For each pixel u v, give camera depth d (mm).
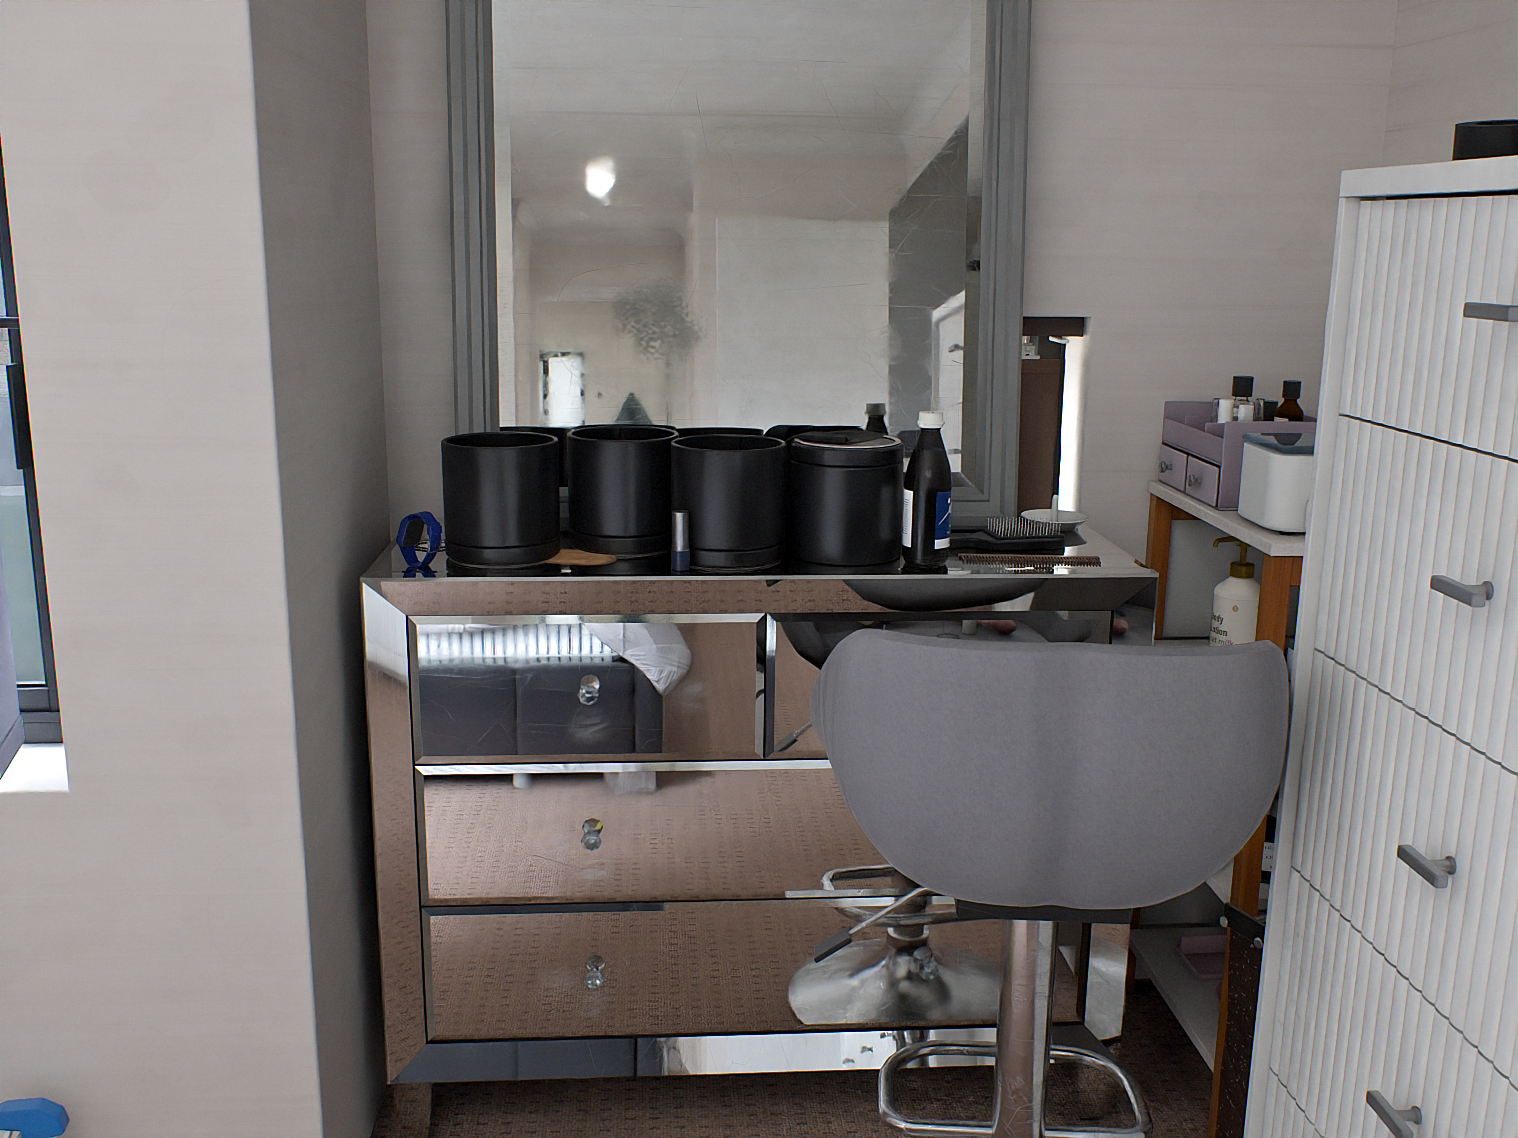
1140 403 2204
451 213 1973
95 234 1450
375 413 2052
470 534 1823
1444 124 1974
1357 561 1357
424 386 2119
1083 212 2130
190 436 1503
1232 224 2151
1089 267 2150
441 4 1999
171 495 1515
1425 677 1238
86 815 1589
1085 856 1341
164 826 1599
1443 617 1209
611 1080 2124
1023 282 2045
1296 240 2163
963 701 1303
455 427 2014
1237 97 2108
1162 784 1300
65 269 1455
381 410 2098
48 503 1508
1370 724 1335
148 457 1504
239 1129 1691
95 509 1513
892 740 1338
